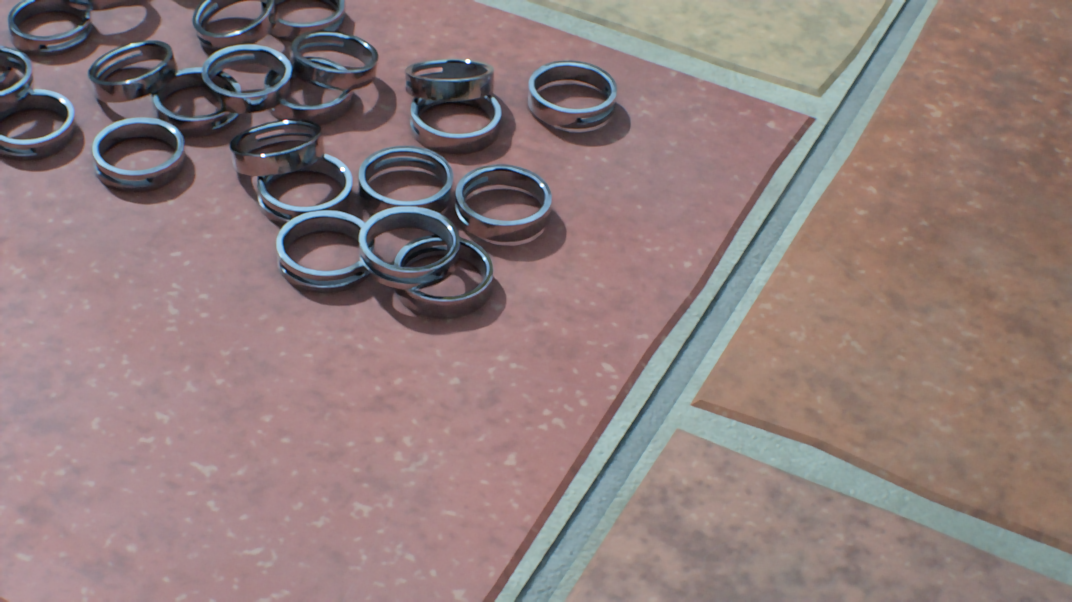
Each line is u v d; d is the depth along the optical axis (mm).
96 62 433
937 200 425
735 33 469
